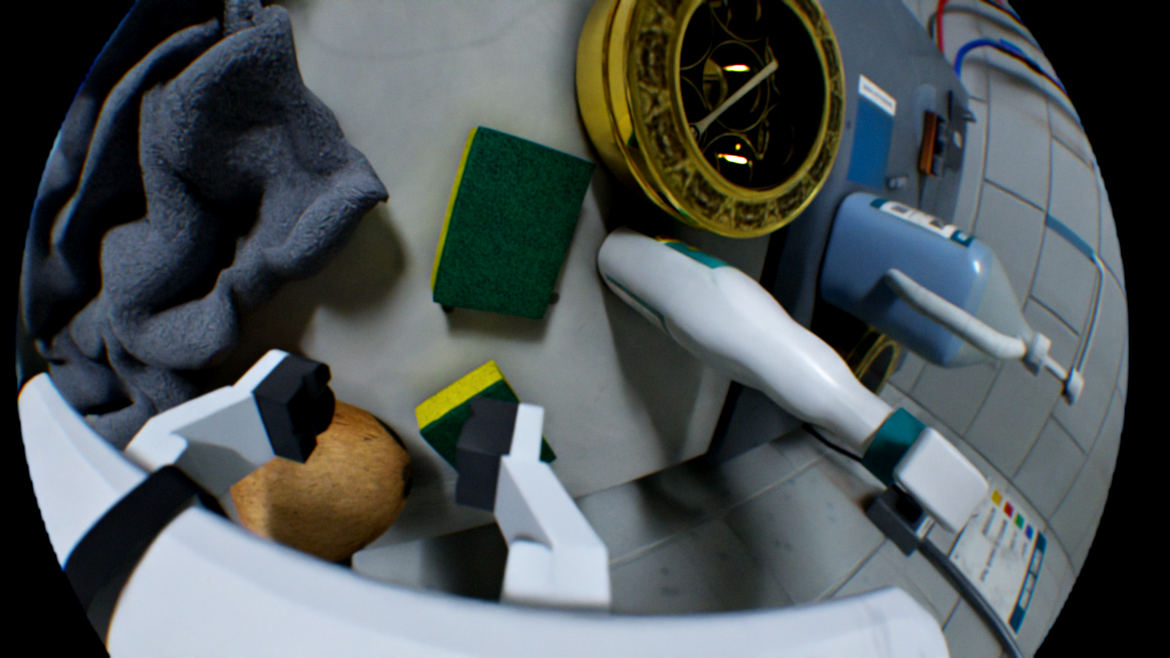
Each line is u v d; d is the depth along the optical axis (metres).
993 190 0.487
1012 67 0.261
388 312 0.237
